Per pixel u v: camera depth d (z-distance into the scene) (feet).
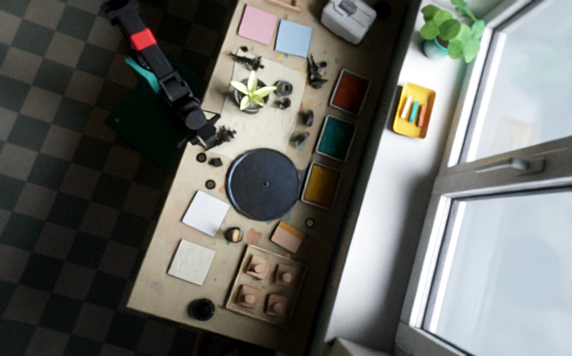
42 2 7.496
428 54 4.235
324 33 5.053
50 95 7.315
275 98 4.866
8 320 6.810
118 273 7.104
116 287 7.073
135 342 7.010
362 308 3.914
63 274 6.990
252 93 4.473
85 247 7.086
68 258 7.030
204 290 4.494
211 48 7.812
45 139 7.214
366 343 3.879
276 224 4.687
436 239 3.759
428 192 4.147
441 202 3.804
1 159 7.084
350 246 3.976
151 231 7.259
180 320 4.425
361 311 3.909
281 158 4.761
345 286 3.918
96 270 7.064
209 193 4.628
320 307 4.644
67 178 7.183
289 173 4.761
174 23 7.774
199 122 3.855
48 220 7.061
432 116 4.254
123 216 7.228
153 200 7.328
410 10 5.103
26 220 7.017
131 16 3.528
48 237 7.029
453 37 3.719
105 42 7.557
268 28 4.928
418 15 4.374
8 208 7.005
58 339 6.865
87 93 7.404
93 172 7.252
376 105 5.036
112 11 3.460
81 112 7.349
